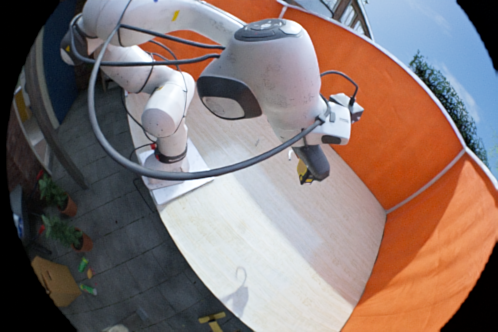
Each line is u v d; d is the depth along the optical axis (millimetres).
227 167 110
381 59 693
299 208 736
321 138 214
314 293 462
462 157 374
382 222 894
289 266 527
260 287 438
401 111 732
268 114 204
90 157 1097
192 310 739
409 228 599
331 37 876
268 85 146
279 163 886
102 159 1176
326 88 1097
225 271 444
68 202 604
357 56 813
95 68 72
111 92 1792
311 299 439
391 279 403
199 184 612
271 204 697
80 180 768
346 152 1156
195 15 168
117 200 1048
